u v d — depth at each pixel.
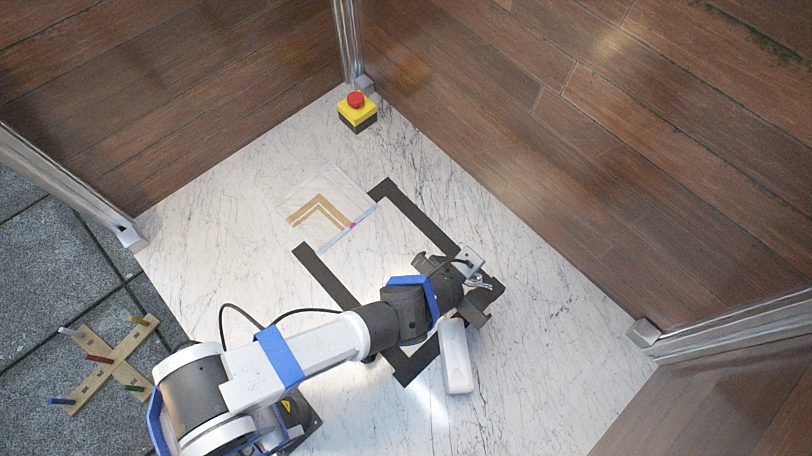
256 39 0.819
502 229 0.909
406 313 0.517
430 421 0.749
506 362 0.792
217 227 0.910
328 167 0.970
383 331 0.485
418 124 1.006
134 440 1.434
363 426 0.746
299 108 1.040
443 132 0.939
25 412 1.471
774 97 0.409
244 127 0.957
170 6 0.668
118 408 1.476
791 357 0.489
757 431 0.435
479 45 0.678
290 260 0.878
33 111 0.637
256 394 0.377
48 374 1.524
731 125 0.456
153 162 0.852
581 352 0.800
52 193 0.706
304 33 0.890
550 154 0.711
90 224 1.779
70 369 1.532
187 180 0.949
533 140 0.722
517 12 0.580
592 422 0.749
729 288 0.598
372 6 0.842
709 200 0.534
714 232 0.558
